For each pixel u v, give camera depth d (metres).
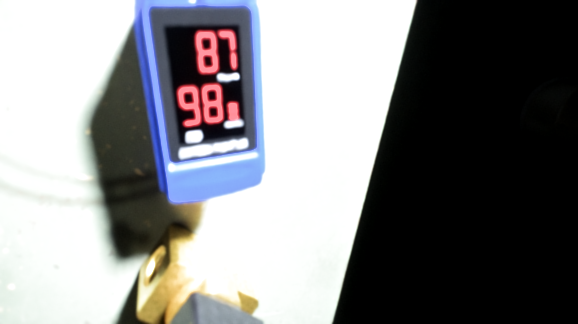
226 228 0.133
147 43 0.073
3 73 0.089
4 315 0.109
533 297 2.218
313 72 0.127
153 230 0.121
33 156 0.098
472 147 1.458
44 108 0.096
